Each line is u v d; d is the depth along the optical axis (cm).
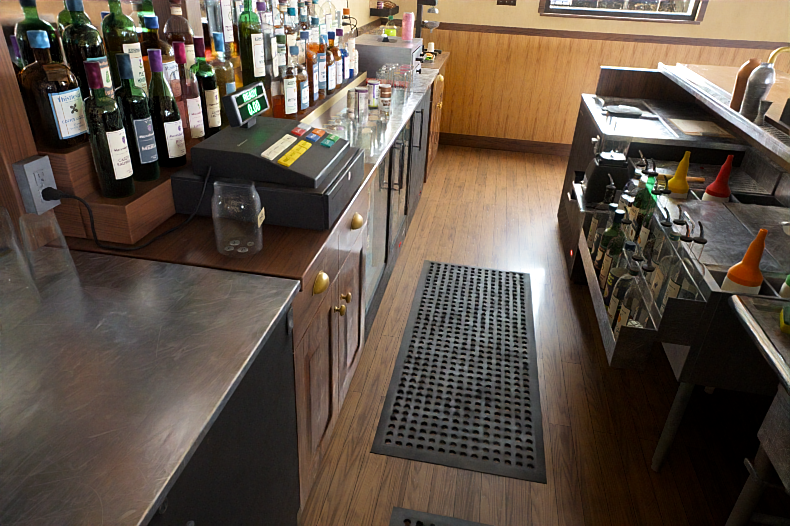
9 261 124.9
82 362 96.4
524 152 529.6
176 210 150.2
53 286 116.9
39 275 120.4
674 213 210.1
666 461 203.8
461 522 176.3
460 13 484.2
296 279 125.4
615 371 247.4
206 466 93.4
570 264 315.1
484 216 391.5
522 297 296.0
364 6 433.8
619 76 344.8
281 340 123.6
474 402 223.4
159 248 133.6
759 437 145.3
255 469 117.8
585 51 481.3
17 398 88.4
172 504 83.4
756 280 161.4
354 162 164.3
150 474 76.8
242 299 115.9
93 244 133.7
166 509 81.8
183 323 107.6
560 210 378.1
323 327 163.6
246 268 127.3
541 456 201.6
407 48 312.1
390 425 211.1
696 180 242.6
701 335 168.8
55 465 77.6
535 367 246.0
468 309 285.2
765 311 156.5
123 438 82.2
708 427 220.3
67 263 125.3
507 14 478.4
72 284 117.9
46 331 103.5
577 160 337.2
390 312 279.2
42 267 123.3
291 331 130.0
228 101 149.6
